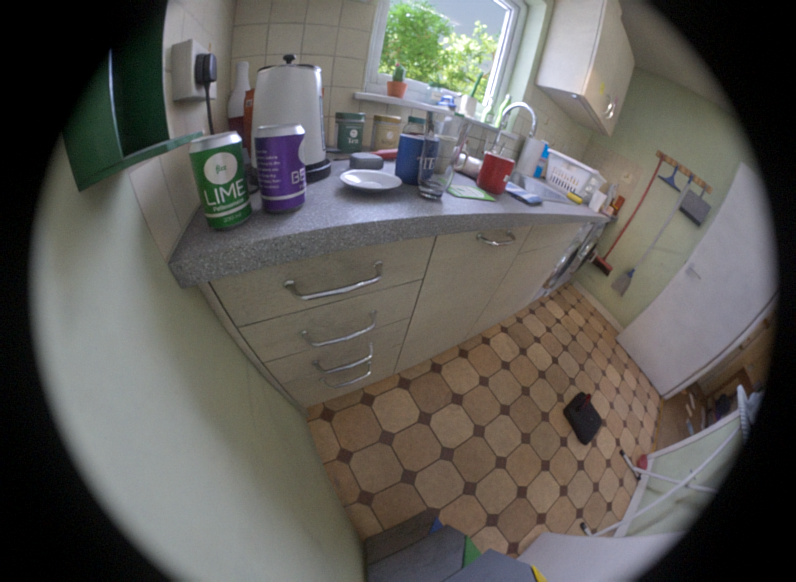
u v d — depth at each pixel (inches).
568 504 21.26
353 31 15.19
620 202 49.53
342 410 33.50
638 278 51.08
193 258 6.67
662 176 33.87
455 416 35.69
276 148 7.51
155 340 4.44
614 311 61.72
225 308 10.77
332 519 14.11
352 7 12.39
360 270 14.75
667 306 38.02
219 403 7.68
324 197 12.07
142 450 2.00
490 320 41.32
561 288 73.82
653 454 22.75
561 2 12.39
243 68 10.58
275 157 7.77
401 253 15.61
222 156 6.07
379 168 17.73
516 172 41.04
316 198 11.84
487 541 18.23
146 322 4.15
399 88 24.01
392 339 24.63
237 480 5.62
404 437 31.79
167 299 5.78
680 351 33.32
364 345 22.38
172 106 4.72
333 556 8.11
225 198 7.23
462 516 21.99
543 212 19.47
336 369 19.76
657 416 33.08
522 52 26.01
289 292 12.81
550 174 39.39
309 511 10.72
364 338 21.36
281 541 5.06
